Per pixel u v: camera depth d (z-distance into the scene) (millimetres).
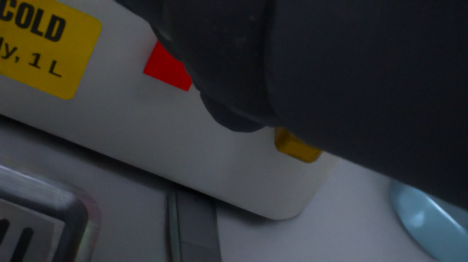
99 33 287
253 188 333
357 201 414
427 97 57
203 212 336
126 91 304
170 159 325
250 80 75
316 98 68
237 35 72
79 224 279
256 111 79
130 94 304
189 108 307
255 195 336
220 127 312
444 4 53
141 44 289
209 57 76
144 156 325
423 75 57
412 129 61
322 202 399
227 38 73
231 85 76
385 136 64
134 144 321
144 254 313
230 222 353
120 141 321
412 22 56
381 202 425
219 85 79
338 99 66
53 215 285
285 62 68
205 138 317
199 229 326
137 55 292
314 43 65
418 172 65
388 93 60
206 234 326
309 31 65
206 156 323
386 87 60
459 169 60
